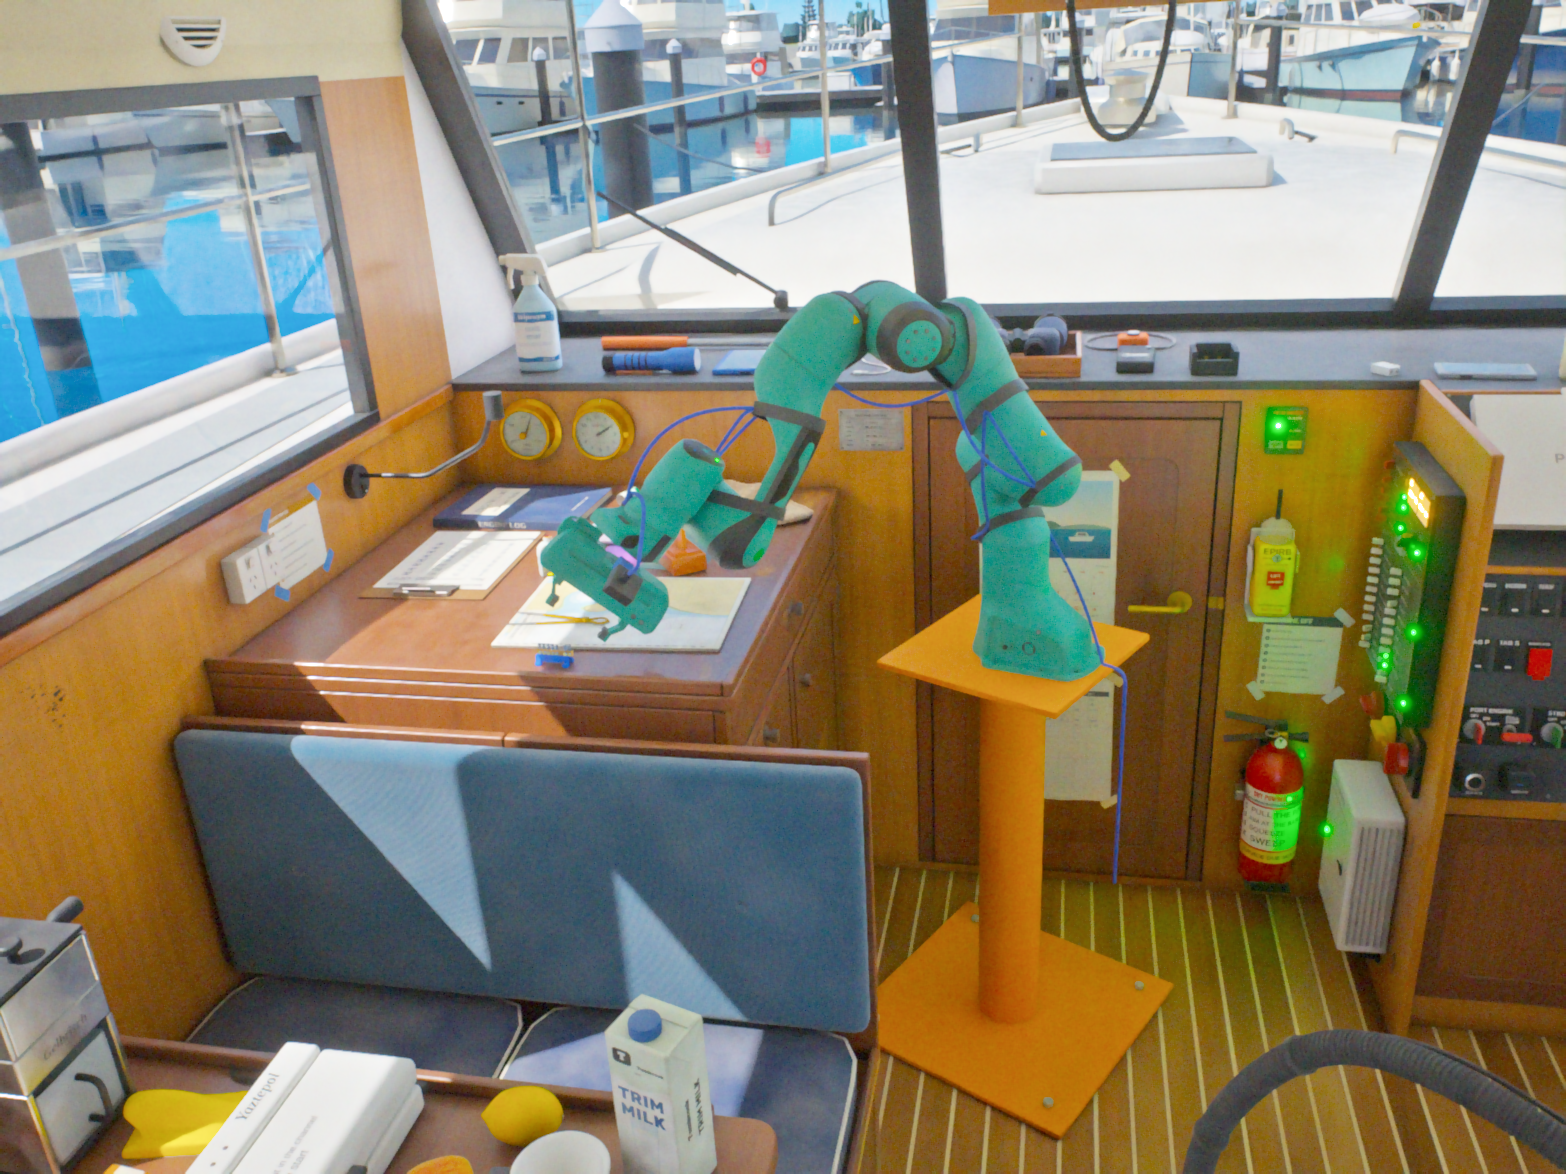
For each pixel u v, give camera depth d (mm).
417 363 2587
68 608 1675
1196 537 2515
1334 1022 2434
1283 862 2633
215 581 1987
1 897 1599
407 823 1842
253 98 2037
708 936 1814
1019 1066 2355
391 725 1937
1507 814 2213
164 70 1842
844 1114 1730
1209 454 2447
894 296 1860
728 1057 1832
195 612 1943
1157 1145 2188
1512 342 2536
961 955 2648
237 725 1896
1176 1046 2398
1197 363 2422
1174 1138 2201
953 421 2521
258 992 2016
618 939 1849
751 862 1749
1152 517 2520
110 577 1752
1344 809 2405
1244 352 2577
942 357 1859
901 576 2677
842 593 2719
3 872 1601
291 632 2090
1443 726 2115
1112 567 2573
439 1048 1879
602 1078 1807
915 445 2556
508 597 2178
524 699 1871
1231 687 2628
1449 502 2038
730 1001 1853
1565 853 2221
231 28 1969
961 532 2608
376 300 2426
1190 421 2430
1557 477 2087
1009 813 2274
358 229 2357
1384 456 2389
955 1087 2334
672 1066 1173
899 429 2553
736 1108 1743
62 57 1655
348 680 1921
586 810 1770
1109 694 2686
